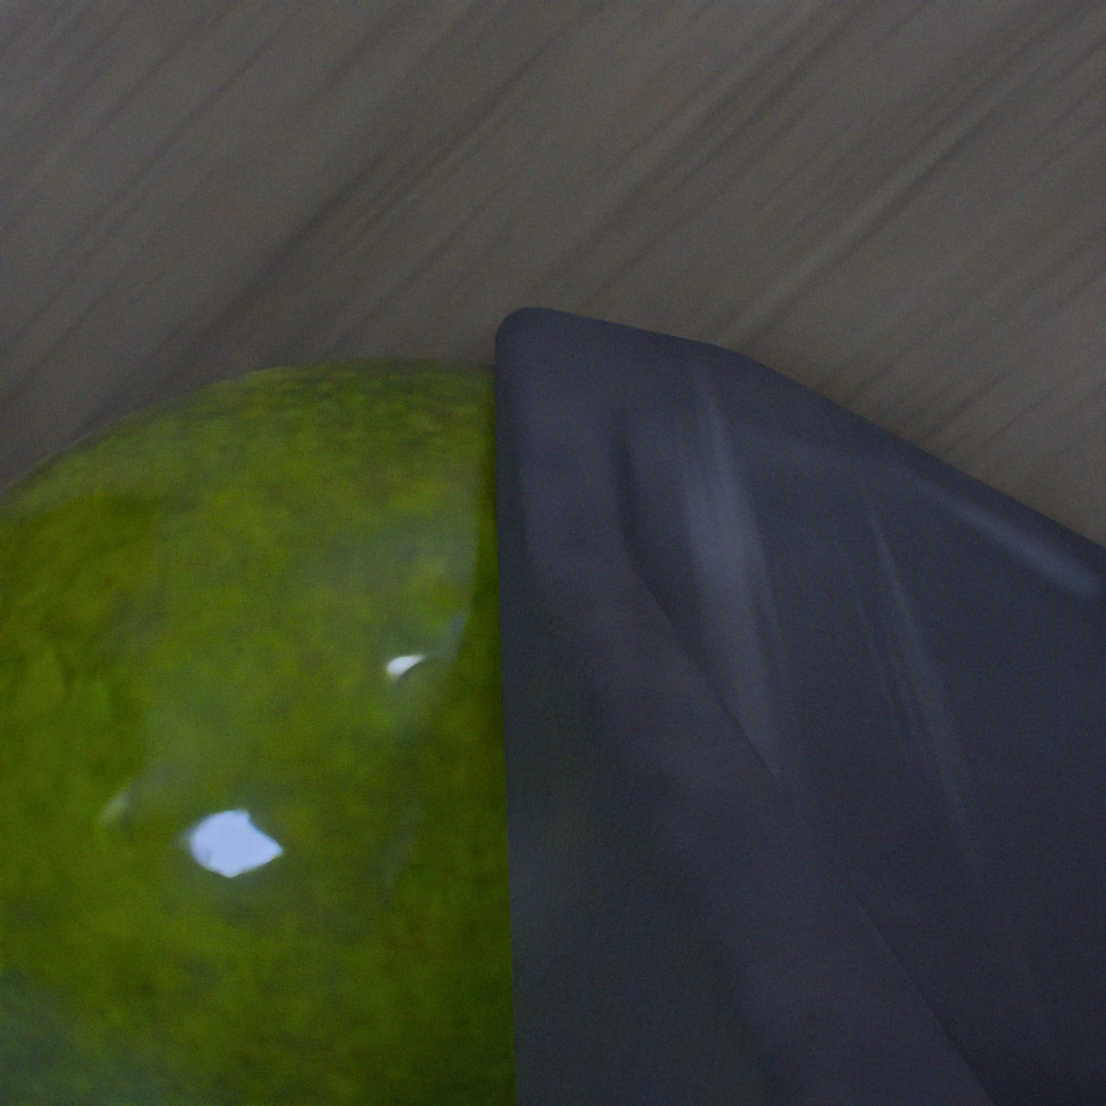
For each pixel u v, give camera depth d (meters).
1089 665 0.084
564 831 0.063
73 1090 0.091
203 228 0.116
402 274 0.119
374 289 0.119
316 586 0.091
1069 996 0.067
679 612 0.080
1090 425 0.129
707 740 0.057
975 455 0.129
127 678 0.090
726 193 0.118
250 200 0.116
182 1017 0.089
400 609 0.090
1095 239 0.122
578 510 0.081
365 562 0.091
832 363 0.125
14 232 0.116
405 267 0.119
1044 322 0.125
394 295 0.120
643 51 0.113
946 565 0.088
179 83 0.112
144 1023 0.089
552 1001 0.060
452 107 0.114
